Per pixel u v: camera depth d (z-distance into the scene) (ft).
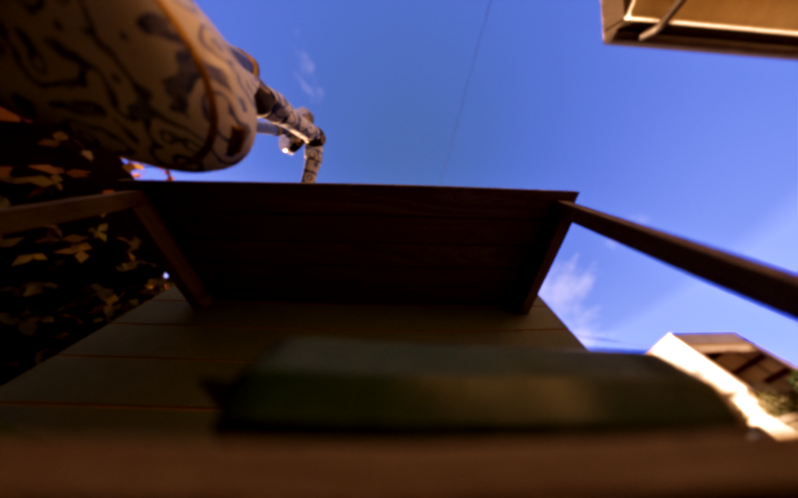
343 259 2.202
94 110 0.908
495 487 0.257
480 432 0.433
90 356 1.776
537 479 0.264
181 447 0.279
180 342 1.947
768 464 0.277
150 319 2.187
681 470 0.272
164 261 1.988
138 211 1.740
